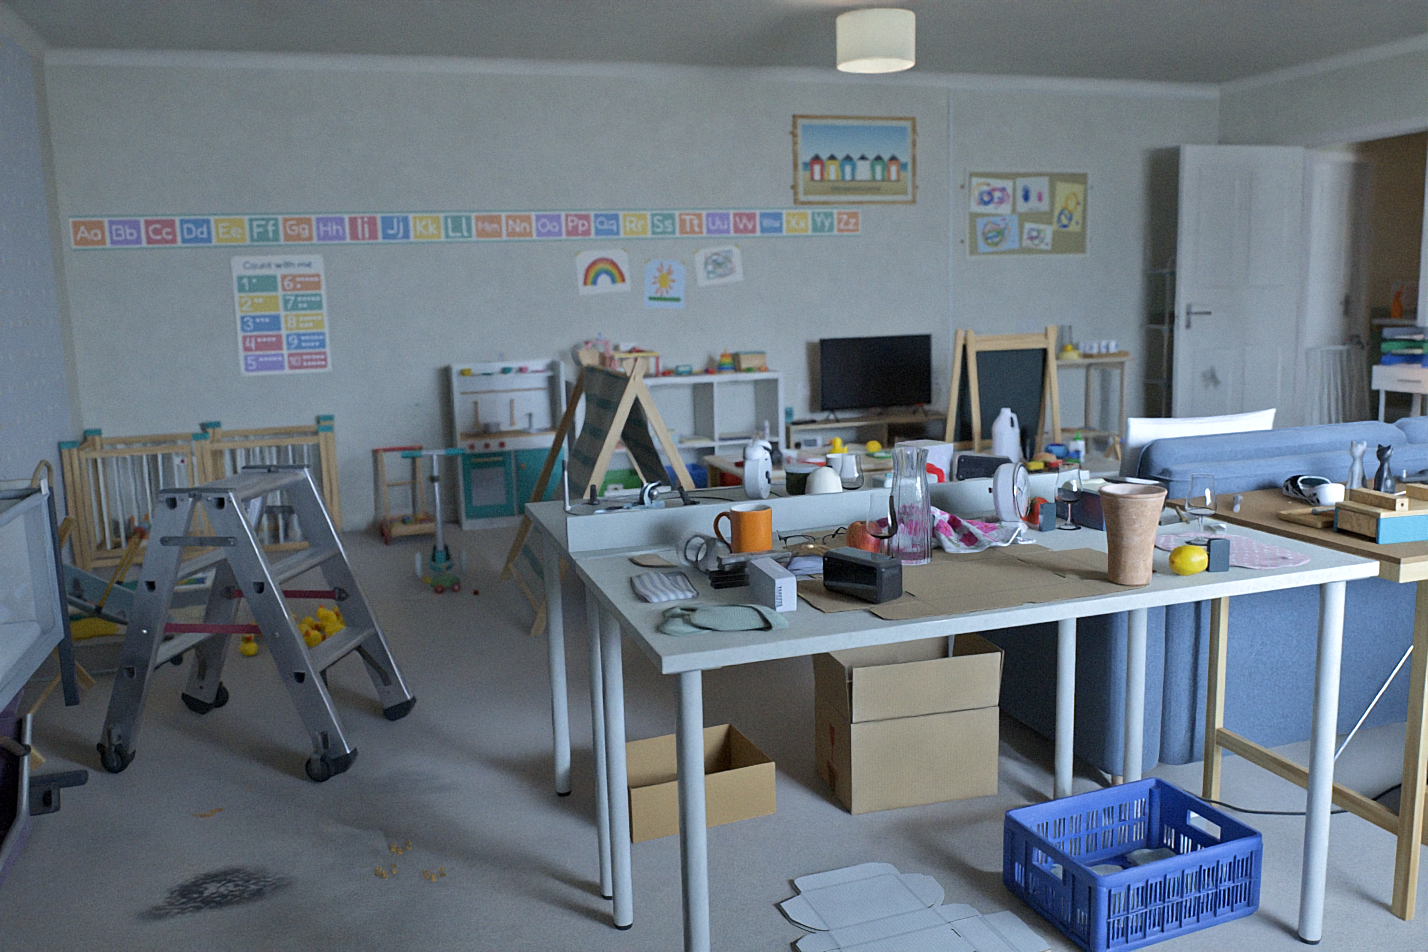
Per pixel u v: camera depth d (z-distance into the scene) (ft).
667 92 20.849
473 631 13.894
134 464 18.749
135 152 18.308
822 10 17.007
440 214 19.919
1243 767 9.369
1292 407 23.490
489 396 20.559
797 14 17.214
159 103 18.314
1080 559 6.633
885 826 8.564
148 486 17.281
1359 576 6.370
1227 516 7.749
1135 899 6.797
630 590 6.292
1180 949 6.851
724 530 7.560
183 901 7.753
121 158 18.258
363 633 10.667
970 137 22.864
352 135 19.291
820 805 8.948
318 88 19.020
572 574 16.576
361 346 19.825
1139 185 24.254
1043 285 23.868
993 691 8.863
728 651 5.227
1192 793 8.931
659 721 10.807
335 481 18.090
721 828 8.616
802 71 21.496
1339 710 9.310
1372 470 9.052
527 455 20.060
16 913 7.636
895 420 21.851
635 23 17.482
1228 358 22.638
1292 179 22.489
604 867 7.592
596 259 20.878
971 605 5.760
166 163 18.471
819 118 21.747
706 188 21.332
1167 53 20.944
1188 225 21.873
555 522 8.229
